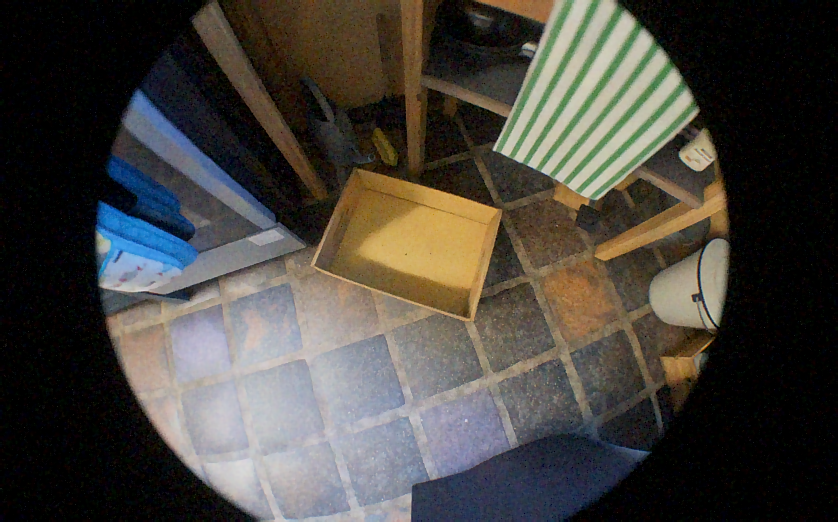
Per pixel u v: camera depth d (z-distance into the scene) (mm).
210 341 866
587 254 943
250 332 876
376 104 1143
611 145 435
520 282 918
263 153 676
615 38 293
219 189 451
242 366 843
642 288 901
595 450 594
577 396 808
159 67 302
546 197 1010
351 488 739
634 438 754
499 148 580
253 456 762
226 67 459
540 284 914
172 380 826
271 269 938
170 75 335
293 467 754
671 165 527
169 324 881
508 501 525
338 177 1043
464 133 1096
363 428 793
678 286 741
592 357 839
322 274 931
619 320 874
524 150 554
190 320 886
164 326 881
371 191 1018
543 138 505
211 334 873
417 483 742
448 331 873
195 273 719
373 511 718
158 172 362
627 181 951
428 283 915
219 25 382
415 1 447
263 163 657
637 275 915
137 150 310
